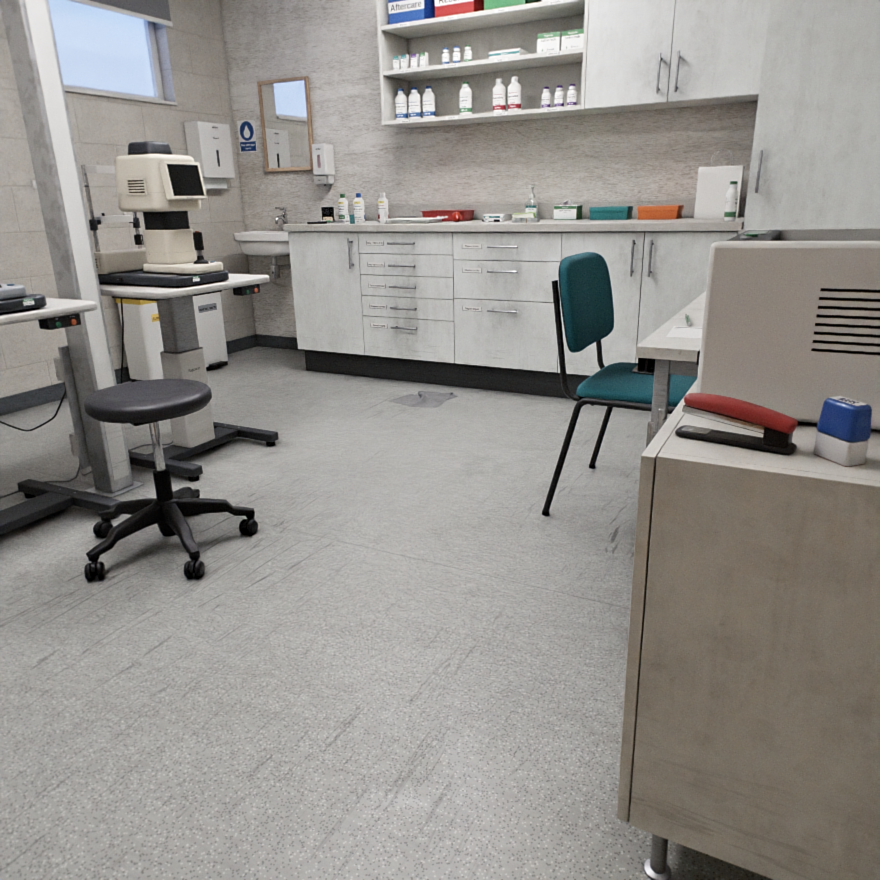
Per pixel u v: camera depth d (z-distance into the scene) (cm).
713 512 90.8
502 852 121.0
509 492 265.7
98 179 411.5
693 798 104.4
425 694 159.2
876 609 85.3
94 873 119.4
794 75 293.9
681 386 225.5
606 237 346.0
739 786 100.4
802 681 91.9
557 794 132.2
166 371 296.8
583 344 234.9
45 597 202.7
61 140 237.6
